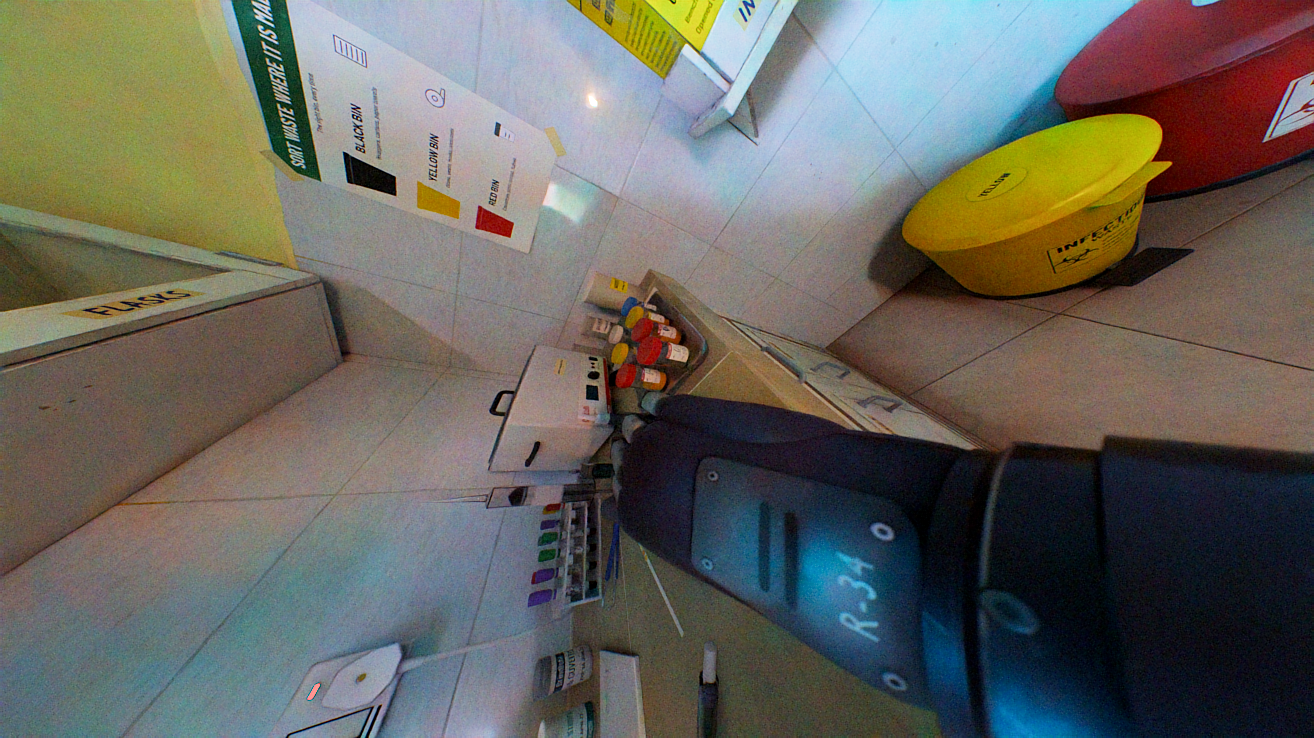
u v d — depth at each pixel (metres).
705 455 0.065
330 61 0.340
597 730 0.265
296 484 0.403
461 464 0.526
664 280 0.565
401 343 0.660
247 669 0.268
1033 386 0.609
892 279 0.865
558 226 0.540
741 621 0.174
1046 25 0.468
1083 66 0.435
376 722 0.258
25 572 0.265
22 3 0.281
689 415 0.077
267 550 0.338
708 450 0.066
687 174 0.520
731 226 0.617
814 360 0.699
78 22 0.294
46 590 0.262
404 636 0.323
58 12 0.288
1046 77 0.528
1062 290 0.608
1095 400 0.538
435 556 0.395
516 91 0.394
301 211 0.441
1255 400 0.421
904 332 0.861
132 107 0.341
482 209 0.489
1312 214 0.428
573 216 0.532
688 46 0.306
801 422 0.062
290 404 0.496
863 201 0.641
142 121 0.350
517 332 0.708
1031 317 0.644
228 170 0.396
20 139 0.340
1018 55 0.491
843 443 0.053
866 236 0.719
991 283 0.625
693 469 0.065
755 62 0.322
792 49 0.423
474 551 0.418
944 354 0.760
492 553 0.425
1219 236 0.485
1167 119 0.411
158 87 0.334
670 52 0.336
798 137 0.514
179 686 0.248
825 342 1.052
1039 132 0.460
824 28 0.413
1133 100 0.400
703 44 0.311
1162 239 0.531
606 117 0.435
